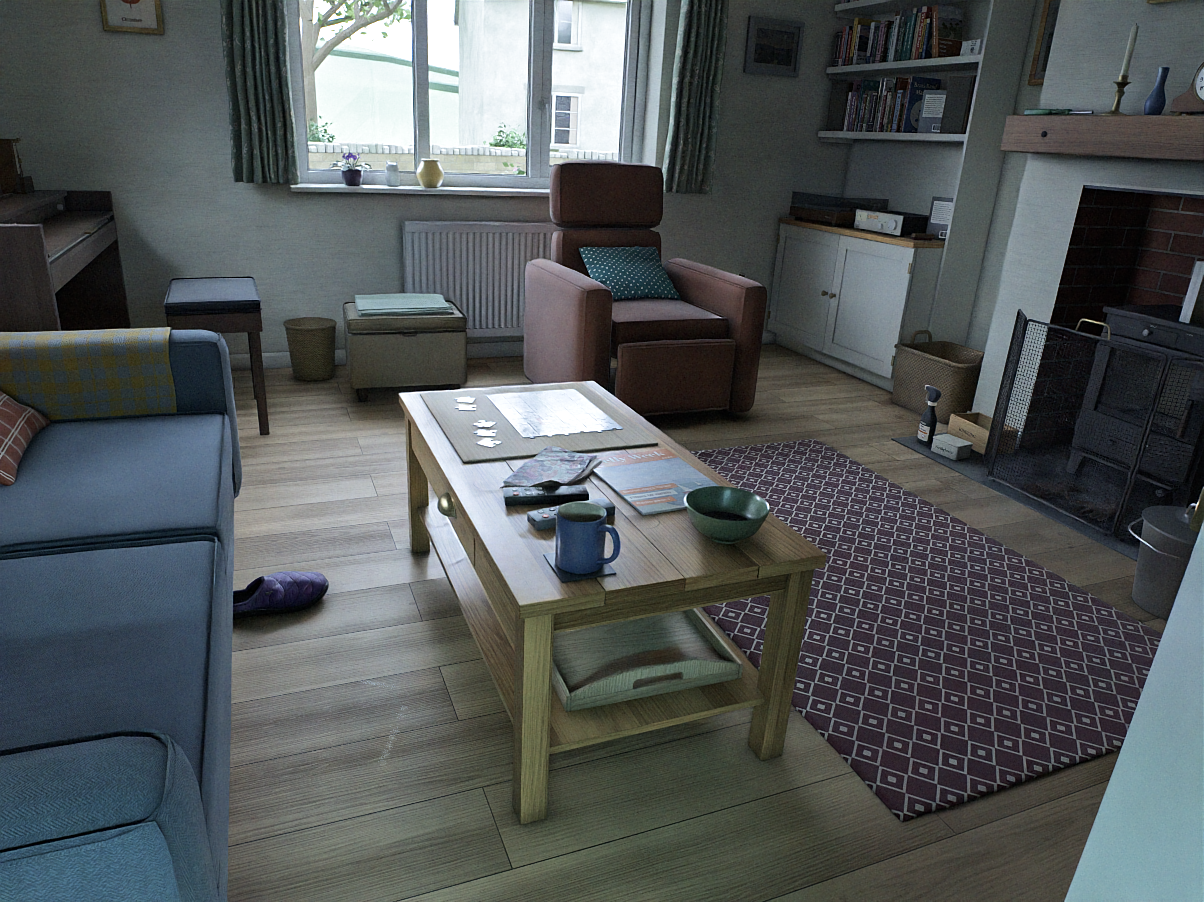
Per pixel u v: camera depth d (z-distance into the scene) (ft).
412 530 7.376
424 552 7.481
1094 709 5.739
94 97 10.802
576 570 4.246
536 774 4.467
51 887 1.994
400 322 11.150
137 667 3.542
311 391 11.839
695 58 13.107
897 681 5.955
